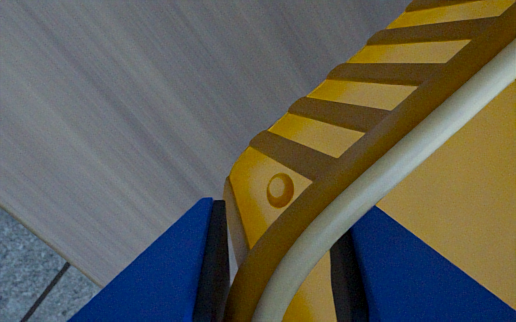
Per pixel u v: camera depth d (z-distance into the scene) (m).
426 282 0.076
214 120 0.216
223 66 0.210
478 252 0.185
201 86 0.209
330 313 0.175
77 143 0.195
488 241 0.185
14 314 1.249
